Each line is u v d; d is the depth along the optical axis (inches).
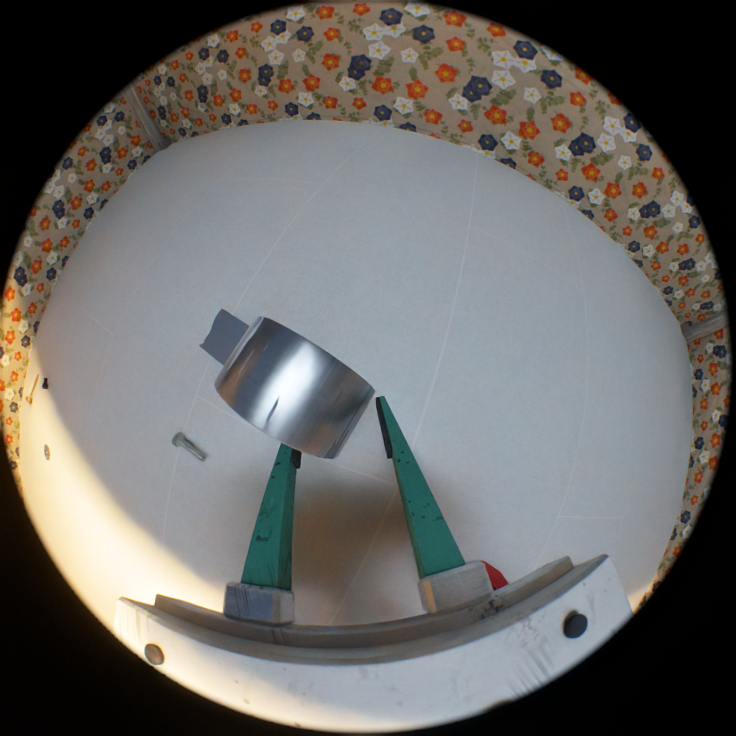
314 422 3.16
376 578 4.65
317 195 7.53
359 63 5.34
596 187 6.50
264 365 3.03
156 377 5.74
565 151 5.94
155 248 7.03
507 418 5.76
